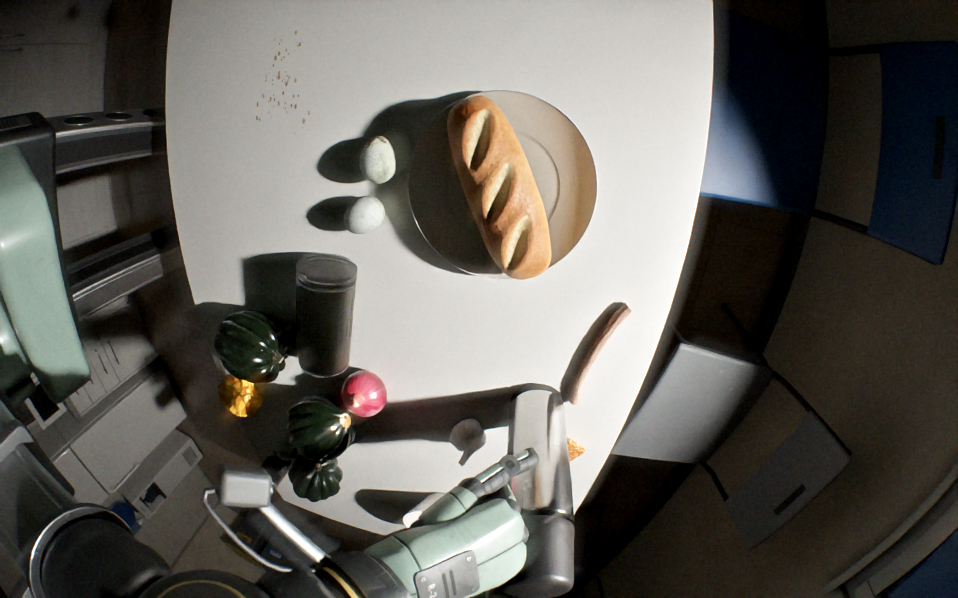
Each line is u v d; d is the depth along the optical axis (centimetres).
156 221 135.3
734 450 101.2
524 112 28.9
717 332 108.5
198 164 38.1
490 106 25.9
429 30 27.9
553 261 33.9
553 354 40.5
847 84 45.2
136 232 142.5
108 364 138.1
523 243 29.3
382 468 57.2
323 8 27.7
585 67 27.1
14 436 6.0
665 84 26.0
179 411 199.7
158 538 180.5
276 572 9.9
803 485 41.8
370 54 29.6
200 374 180.2
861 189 49.3
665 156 29.0
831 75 51.1
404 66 29.8
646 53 25.1
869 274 47.8
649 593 117.3
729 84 42.3
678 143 28.1
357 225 33.7
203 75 32.3
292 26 28.8
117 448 131.7
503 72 28.7
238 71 31.7
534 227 28.4
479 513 16.9
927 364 23.6
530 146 30.9
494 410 45.8
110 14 83.4
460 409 46.8
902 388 30.6
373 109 32.2
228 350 36.7
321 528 248.1
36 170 19.4
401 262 38.9
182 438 228.4
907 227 21.5
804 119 39.6
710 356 65.0
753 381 65.3
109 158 35.5
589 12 24.5
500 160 26.5
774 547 57.3
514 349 41.1
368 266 39.9
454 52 28.6
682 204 30.5
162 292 156.6
